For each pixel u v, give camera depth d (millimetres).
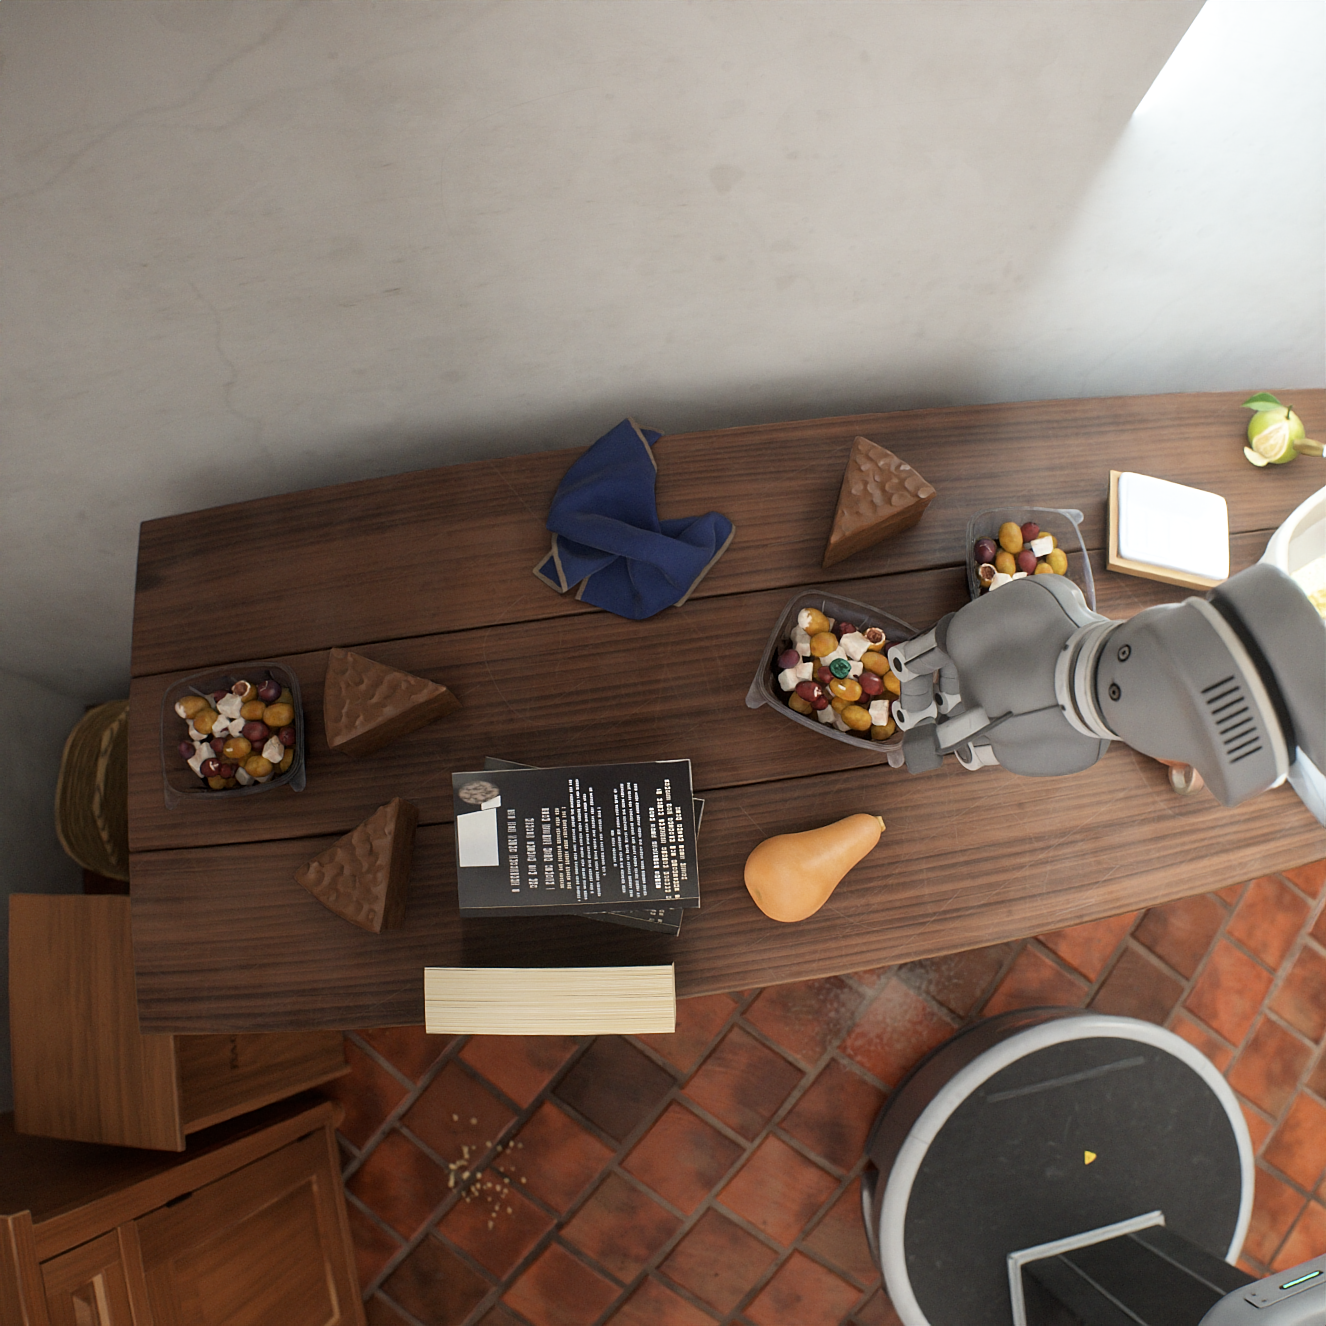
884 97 575
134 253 597
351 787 751
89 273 602
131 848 734
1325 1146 1321
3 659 1311
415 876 729
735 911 719
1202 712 316
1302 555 800
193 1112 891
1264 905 1466
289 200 588
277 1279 978
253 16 437
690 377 904
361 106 522
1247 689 309
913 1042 1416
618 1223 1331
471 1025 594
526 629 791
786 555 810
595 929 716
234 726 718
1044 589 460
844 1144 1368
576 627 791
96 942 879
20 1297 522
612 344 832
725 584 802
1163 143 622
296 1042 1210
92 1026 850
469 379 850
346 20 456
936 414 853
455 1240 1319
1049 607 454
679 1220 1333
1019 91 572
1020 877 723
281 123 520
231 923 715
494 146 580
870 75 554
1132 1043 1163
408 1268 1300
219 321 696
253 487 967
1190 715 335
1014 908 716
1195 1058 1154
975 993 1438
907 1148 1136
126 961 873
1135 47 528
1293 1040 1386
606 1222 1332
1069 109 589
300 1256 1059
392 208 619
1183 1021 1408
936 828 737
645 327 814
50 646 1295
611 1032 594
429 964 707
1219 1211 1078
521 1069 1411
